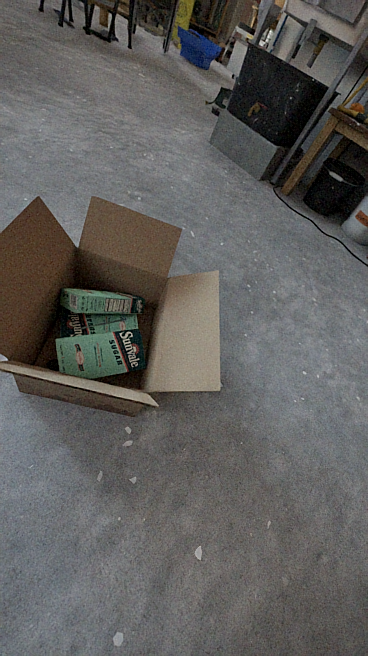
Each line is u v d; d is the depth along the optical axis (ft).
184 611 1.296
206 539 1.498
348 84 5.470
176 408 1.909
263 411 2.149
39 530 1.288
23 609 1.131
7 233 1.387
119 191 3.422
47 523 1.313
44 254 1.606
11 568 1.188
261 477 1.819
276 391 2.321
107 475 1.518
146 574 1.326
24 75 4.612
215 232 3.635
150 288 2.165
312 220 5.265
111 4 8.473
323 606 1.503
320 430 2.231
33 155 3.235
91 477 1.486
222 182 4.835
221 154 5.803
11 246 1.397
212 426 1.921
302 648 1.363
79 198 3.032
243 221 4.150
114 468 1.551
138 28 12.923
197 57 12.174
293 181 5.399
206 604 1.338
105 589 1.248
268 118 5.000
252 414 2.097
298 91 4.503
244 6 18.785
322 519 1.791
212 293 1.806
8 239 1.387
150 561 1.360
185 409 1.928
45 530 1.295
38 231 1.589
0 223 2.390
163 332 1.690
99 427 1.657
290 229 4.607
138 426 1.742
